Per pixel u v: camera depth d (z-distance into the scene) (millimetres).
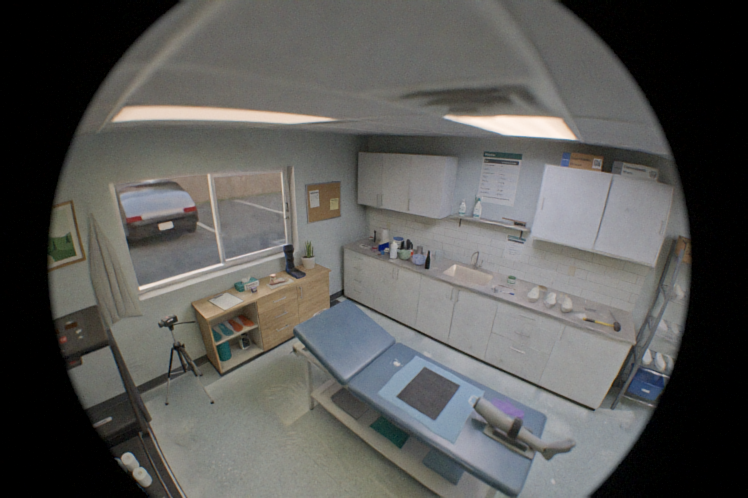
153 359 2501
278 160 3019
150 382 2514
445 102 912
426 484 1700
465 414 1662
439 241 3683
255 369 2920
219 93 882
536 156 2702
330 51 505
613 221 2187
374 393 1814
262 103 1136
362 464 2027
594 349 2264
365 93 900
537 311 2513
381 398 1777
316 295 3476
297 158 3197
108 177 1887
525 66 510
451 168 3157
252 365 2972
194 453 1983
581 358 2356
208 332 2587
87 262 1905
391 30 400
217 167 2544
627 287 2432
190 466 1876
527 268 3048
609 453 1953
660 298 2250
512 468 1326
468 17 334
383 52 505
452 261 3586
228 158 2600
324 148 3452
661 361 2129
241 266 3060
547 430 2272
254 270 3159
